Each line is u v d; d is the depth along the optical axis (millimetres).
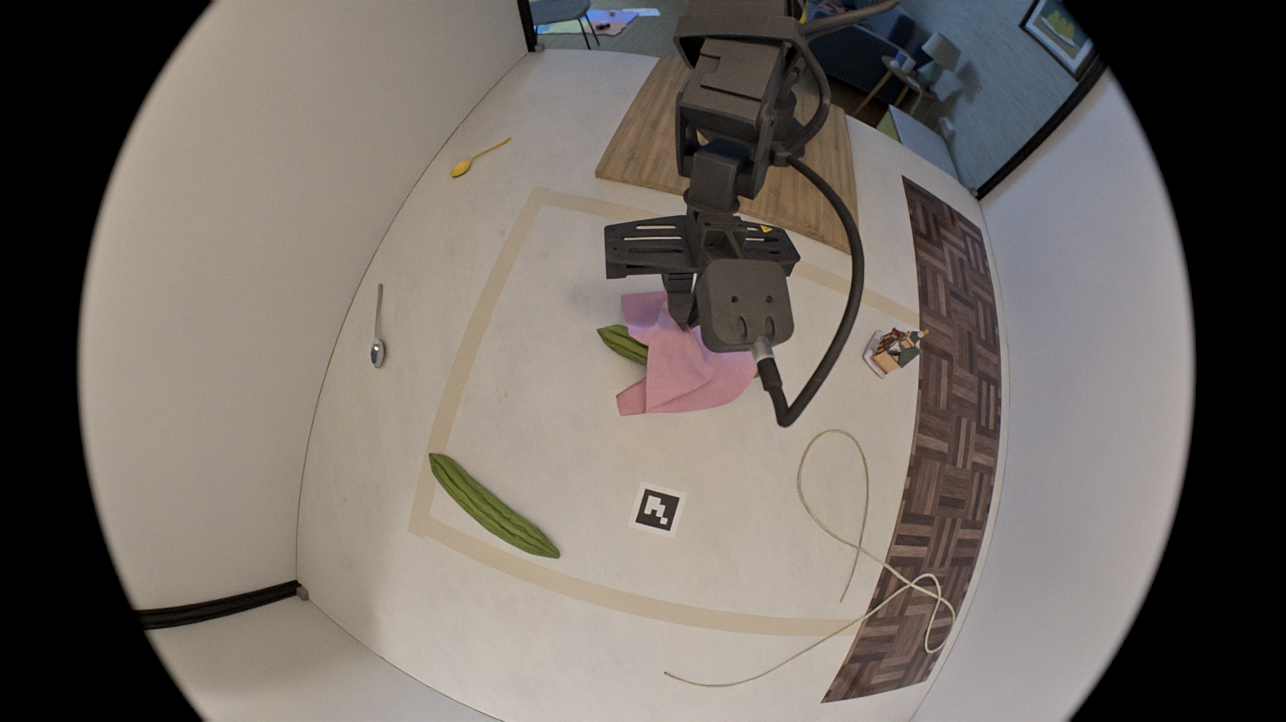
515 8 434
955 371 406
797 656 316
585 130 493
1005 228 423
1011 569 260
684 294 268
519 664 317
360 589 326
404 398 392
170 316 105
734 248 185
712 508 369
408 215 457
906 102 1447
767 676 313
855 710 282
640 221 255
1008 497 337
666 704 305
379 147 356
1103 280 153
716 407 395
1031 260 350
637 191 461
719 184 195
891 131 1134
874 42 1111
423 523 356
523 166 474
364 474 367
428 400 392
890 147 519
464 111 498
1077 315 229
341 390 392
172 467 106
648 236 247
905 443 384
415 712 228
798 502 370
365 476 366
